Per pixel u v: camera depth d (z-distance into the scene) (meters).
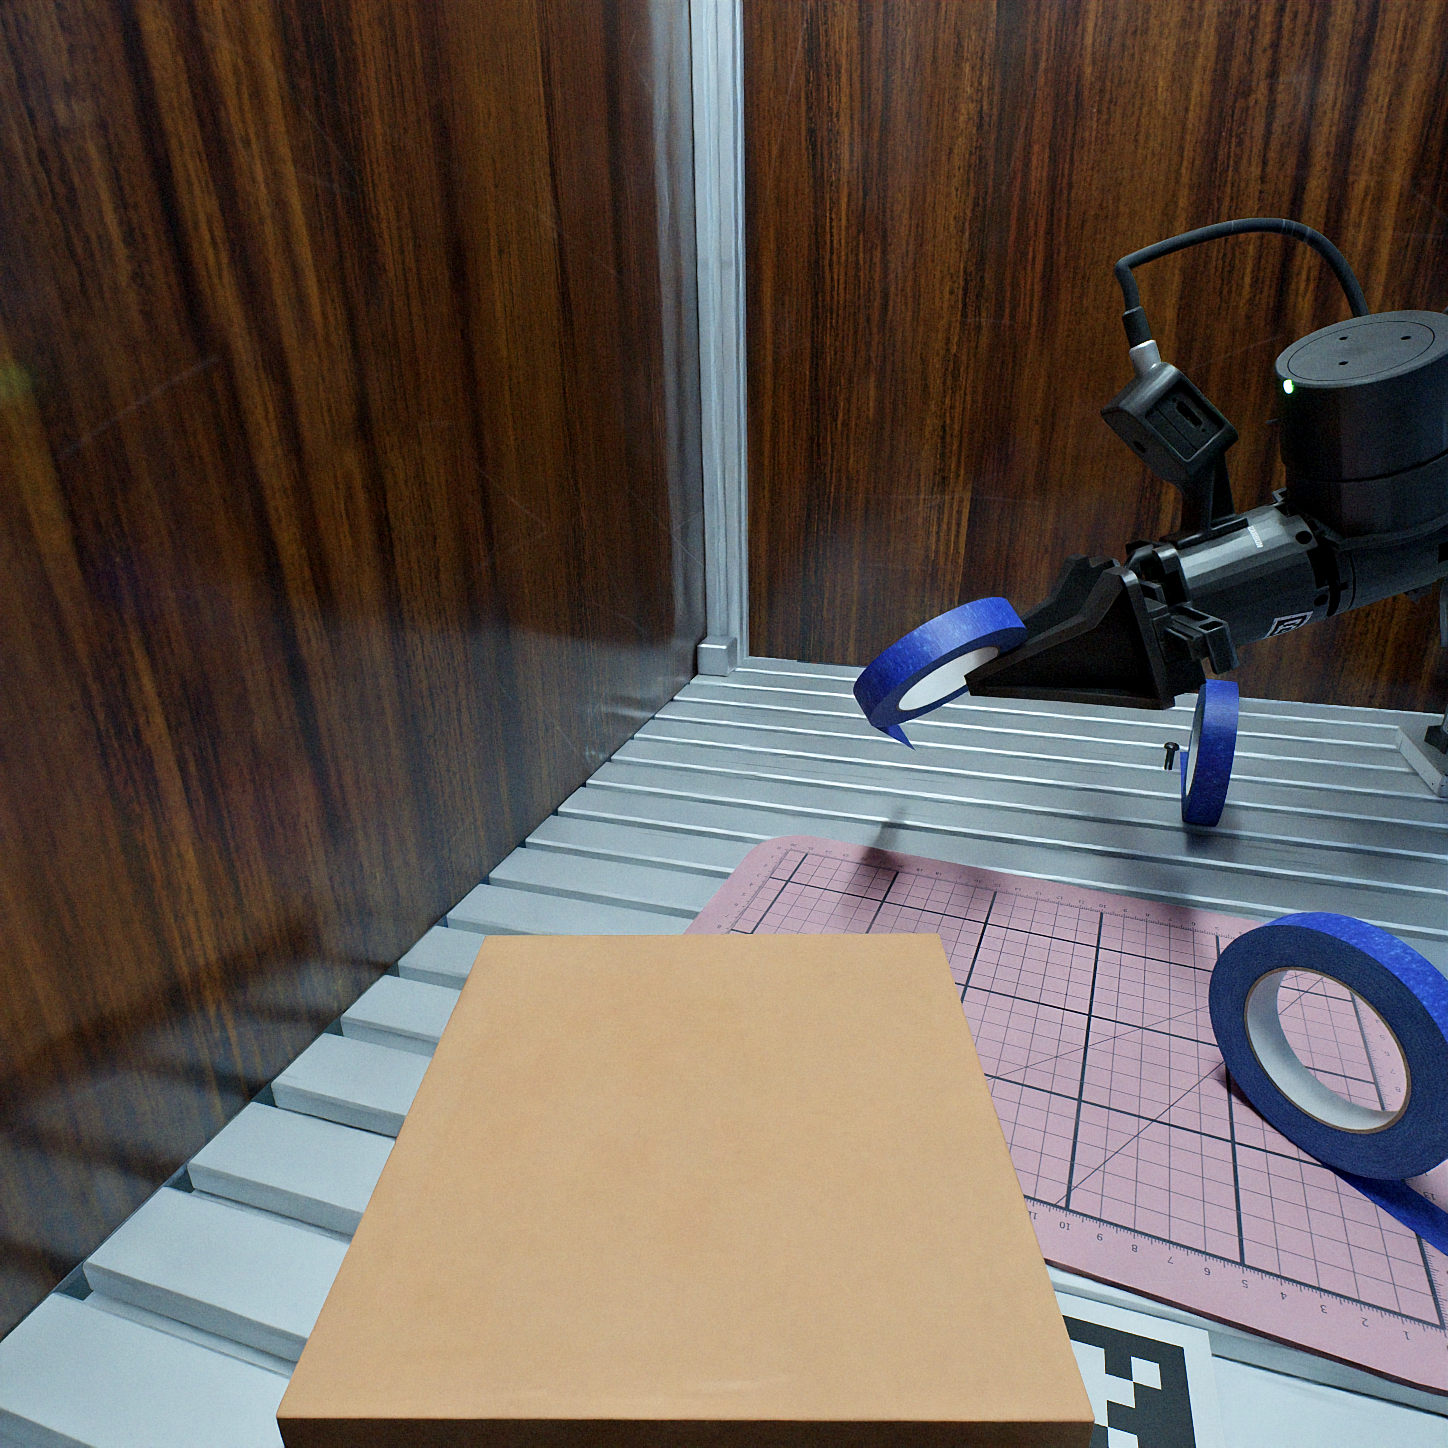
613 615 0.618
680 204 0.658
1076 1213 0.297
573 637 0.566
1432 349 0.348
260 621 0.332
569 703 0.570
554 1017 0.362
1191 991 0.396
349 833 0.389
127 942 0.293
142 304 0.277
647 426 0.641
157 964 0.305
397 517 0.398
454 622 0.446
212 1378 0.256
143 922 0.298
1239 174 0.606
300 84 0.325
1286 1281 0.274
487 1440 0.231
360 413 0.370
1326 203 0.598
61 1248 0.282
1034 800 0.567
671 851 0.517
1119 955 0.420
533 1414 0.228
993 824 0.540
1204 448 0.393
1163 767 0.607
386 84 0.366
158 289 0.281
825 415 0.739
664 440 0.672
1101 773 0.600
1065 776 0.597
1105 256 0.644
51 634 0.261
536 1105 0.321
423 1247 0.271
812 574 0.789
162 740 0.298
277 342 0.327
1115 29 0.598
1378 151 0.581
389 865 0.416
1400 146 0.577
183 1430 0.244
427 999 0.403
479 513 0.457
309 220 0.335
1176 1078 0.350
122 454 0.276
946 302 0.684
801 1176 0.292
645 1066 0.337
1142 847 0.513
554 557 0.533
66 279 0.255
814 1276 0.261
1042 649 0.413
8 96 0.237
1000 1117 0.334
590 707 0.599
